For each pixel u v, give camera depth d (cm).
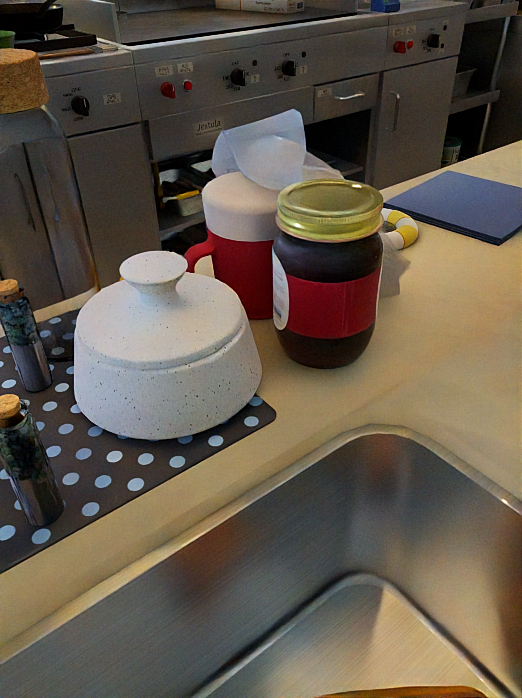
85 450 38.1
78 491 35.3
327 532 45.3
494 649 42.7
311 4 200.9
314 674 45.1
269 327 49.6
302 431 39.3
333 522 45.2
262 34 157.2
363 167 212.0
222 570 38.0
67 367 45.3
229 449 38.1
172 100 149.8
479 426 39.4
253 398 41.9
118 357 35.7
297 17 180.9
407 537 46.2
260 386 43.3
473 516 38.9
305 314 40.9
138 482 35.8
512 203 67.7
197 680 43.1
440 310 51.2
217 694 44.1
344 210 37.7
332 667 45.5
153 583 33.8
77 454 37.8
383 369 44.6
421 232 64.1
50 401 42.1
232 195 46.3
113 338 36.9
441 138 226.6
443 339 47.6
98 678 34.8
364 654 46.2
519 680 41.8
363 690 41.8
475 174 78.3
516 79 243.6
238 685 44.6
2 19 135.8
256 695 44.0
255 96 164.9
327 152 224.0
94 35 145.2
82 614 31.0
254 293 49.3
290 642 47.1
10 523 33.5
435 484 40.8
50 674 31.7
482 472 37.9
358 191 40.3
